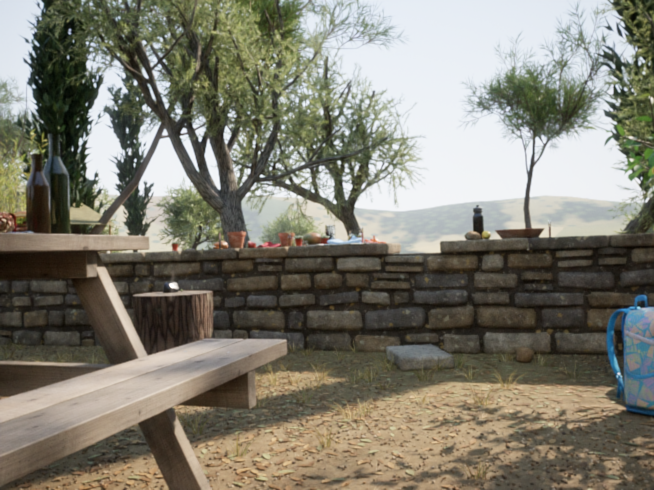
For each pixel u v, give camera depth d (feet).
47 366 5.271
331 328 13.484
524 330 12.320
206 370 4.094
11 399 3.426
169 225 119.662
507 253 12.423
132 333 5.247
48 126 78.829
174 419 5.133
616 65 52.263
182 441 5.074
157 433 5.091
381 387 9.712
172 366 4.286
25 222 5.725
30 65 78.389
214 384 4.142
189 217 111.335
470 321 12.524
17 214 5.708
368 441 7.004
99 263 5.359
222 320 14.253
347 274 13.393
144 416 3.372
